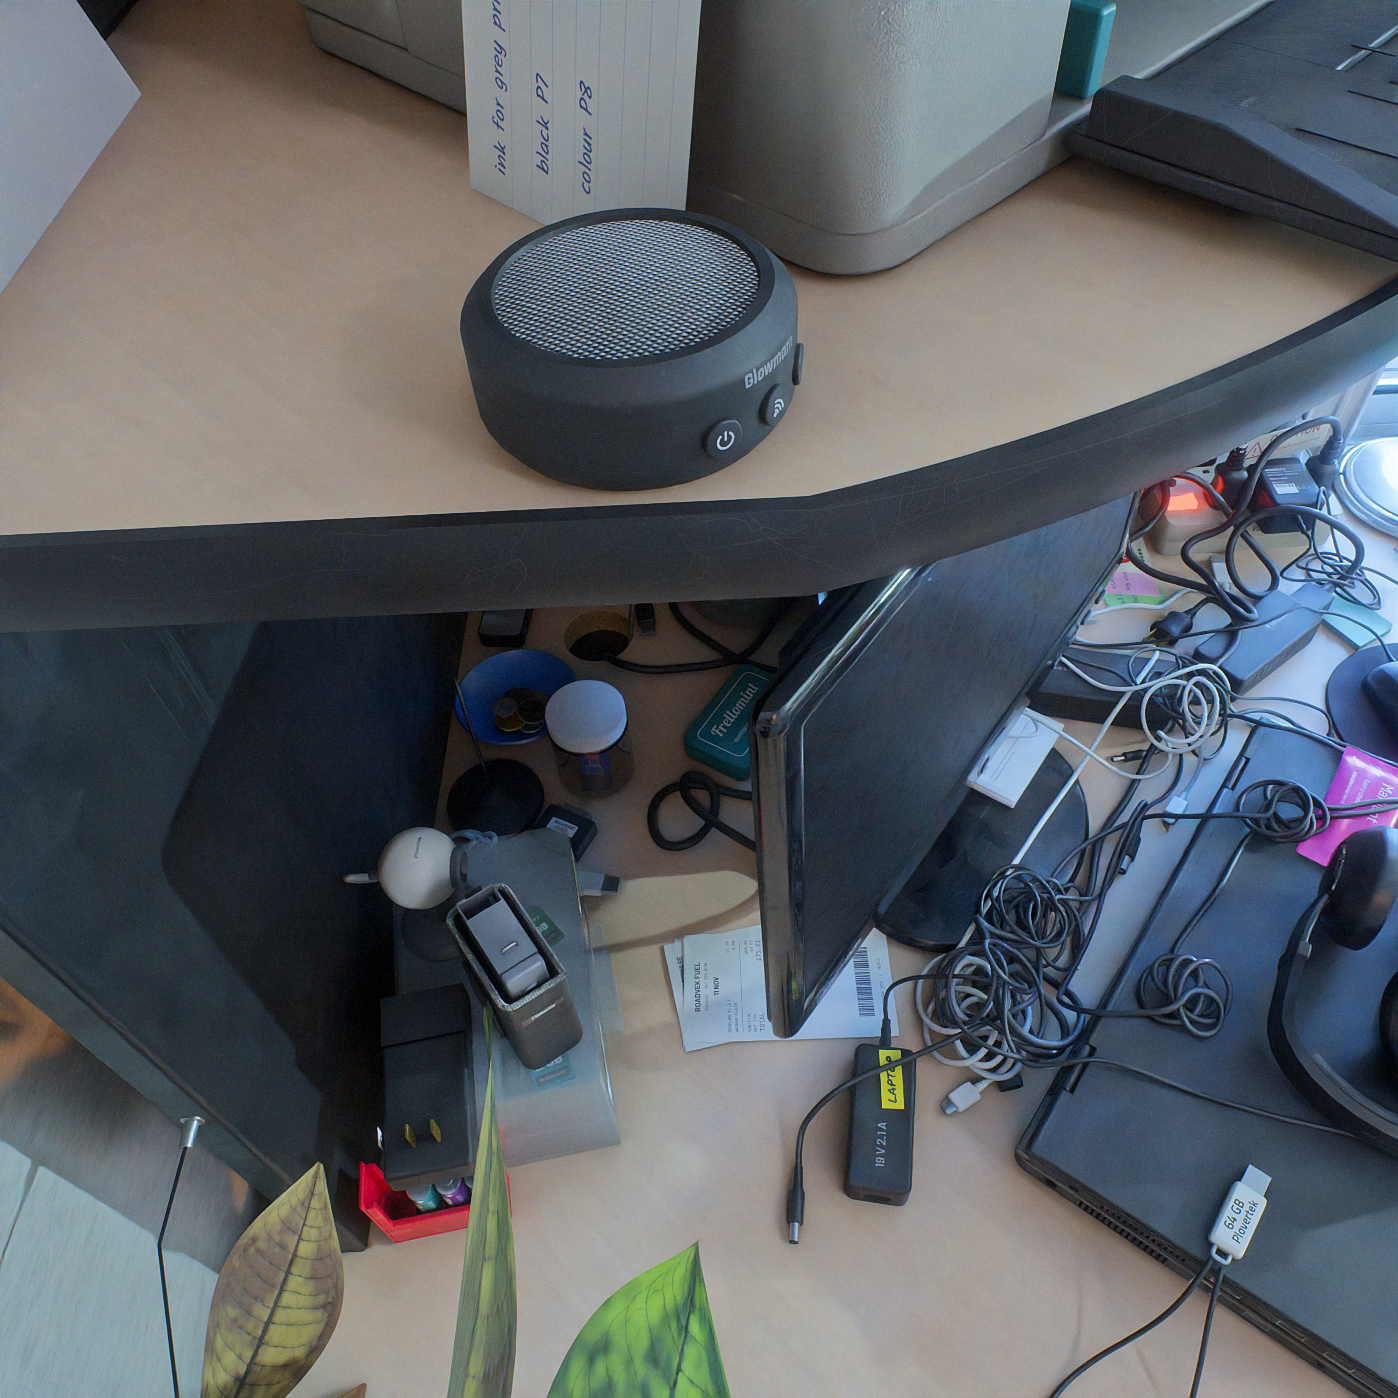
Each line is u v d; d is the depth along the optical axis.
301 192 0.339
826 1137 0.687
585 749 0.803
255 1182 0.549
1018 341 0.271
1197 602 0.956
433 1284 0.645
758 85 0.266
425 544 0.240
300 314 0.295
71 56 0.359
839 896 0.600
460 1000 0.620
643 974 0.762
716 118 0.281
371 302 0.297
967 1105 0.689
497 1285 0.239
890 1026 0.716
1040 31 0.277
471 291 0.244
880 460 0.245
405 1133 0.559
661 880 0.808
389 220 0.325
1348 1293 0.576
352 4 0.369
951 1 0.246
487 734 0.882
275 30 0.424
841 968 0.661
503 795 0.844
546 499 0.242
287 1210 0.318
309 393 0.272
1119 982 0.689
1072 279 0.287
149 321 0.296
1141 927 0.766
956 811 0.812
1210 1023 0.660
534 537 0.239
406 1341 0.627
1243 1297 0.585
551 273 0.243
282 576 0.245
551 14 0.282
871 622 0.454
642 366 0.218
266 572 0.244
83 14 0.371
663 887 0.804
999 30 0.265
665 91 0.266
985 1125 0.687
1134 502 0.812
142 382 0.278
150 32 0.429
